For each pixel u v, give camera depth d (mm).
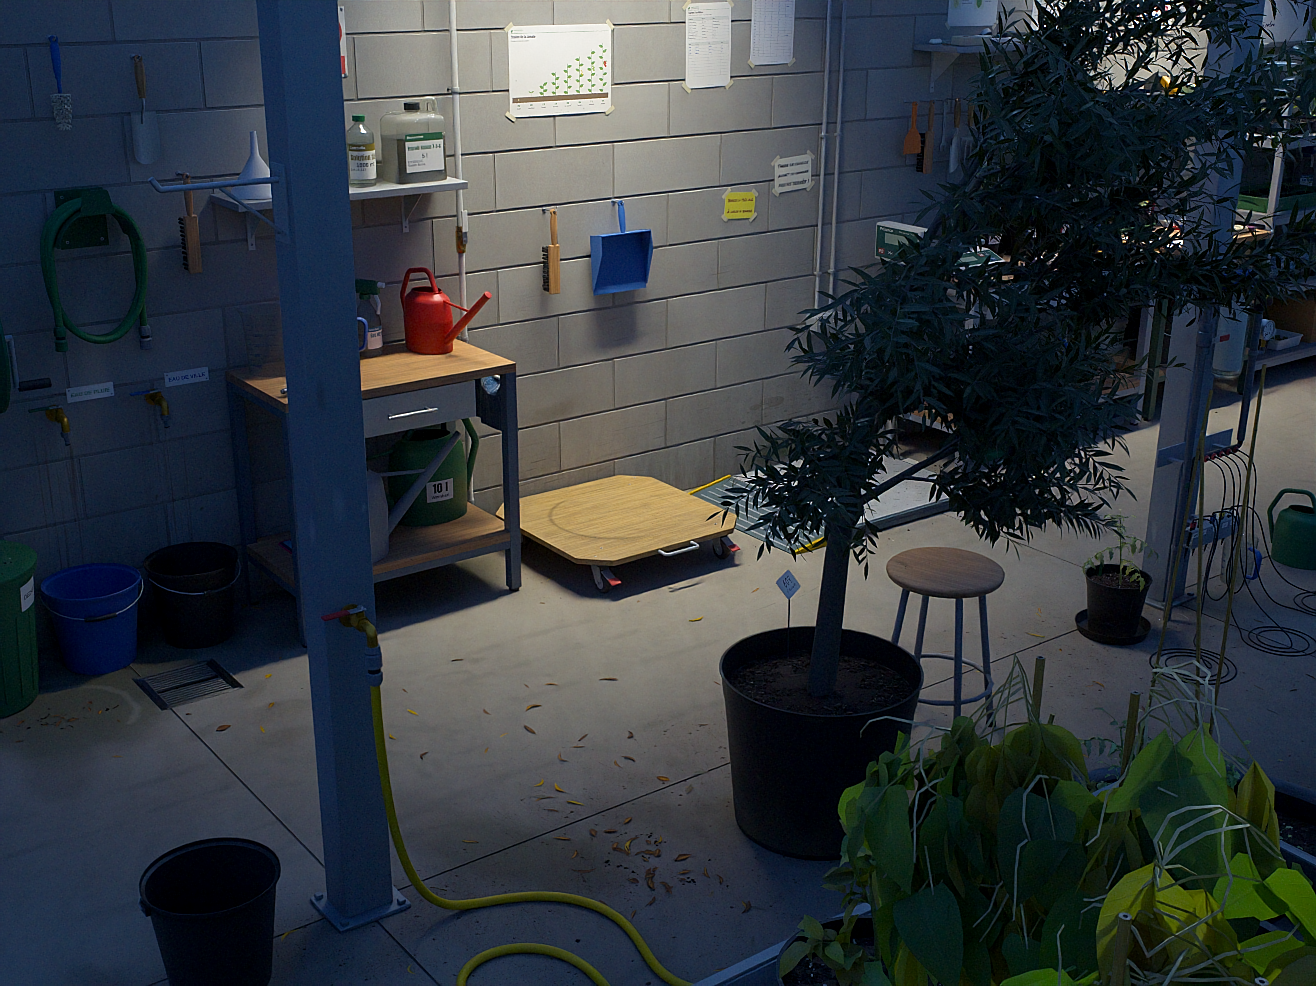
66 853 3774
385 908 3551
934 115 6510
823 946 1806
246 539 5075
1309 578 5447
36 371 4573
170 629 4831
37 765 4170
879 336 2695
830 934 1817
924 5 6294
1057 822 882
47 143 4411
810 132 6120
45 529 4724
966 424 3088
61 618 4600
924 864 955
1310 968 702
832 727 3590
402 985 3311
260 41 2914
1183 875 822
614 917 3518
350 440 3167
